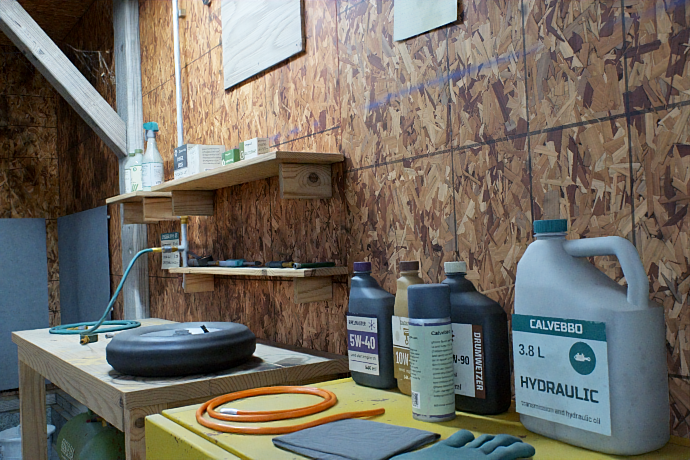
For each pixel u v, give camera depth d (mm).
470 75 1378
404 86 1552
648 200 1066
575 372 853
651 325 828
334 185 1803
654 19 1050
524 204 1271
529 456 804
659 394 831
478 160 1366
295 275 1713
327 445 891
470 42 1376
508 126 1299
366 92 1673
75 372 1790
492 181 1336
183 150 2344
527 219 1266
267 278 2130
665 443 839
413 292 1027
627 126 1092
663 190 1045
